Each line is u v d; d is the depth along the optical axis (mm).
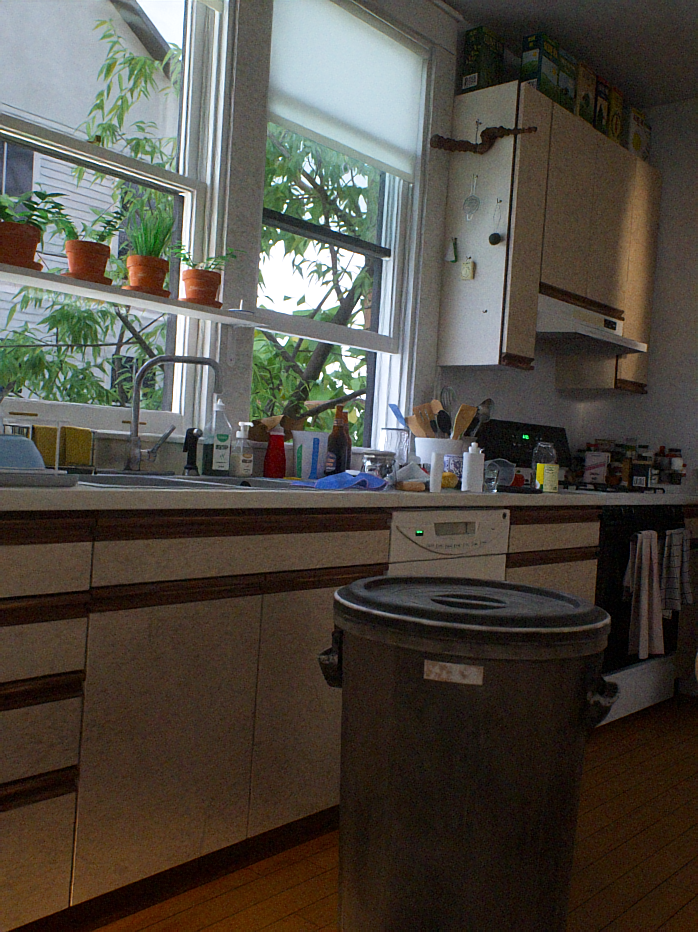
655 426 4326
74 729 1740
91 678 1761
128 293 2366
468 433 3758
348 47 3169
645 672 3723
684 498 3906
